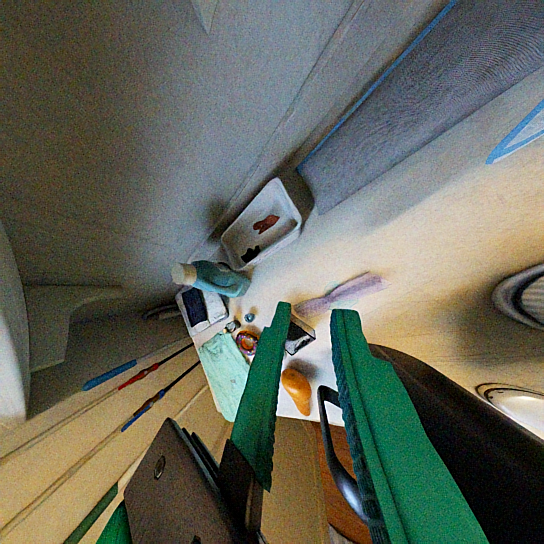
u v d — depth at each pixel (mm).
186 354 863
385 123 264
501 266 248
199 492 56
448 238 263
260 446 65
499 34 229
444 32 250
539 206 238
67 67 192
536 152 240
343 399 77
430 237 270
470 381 267
